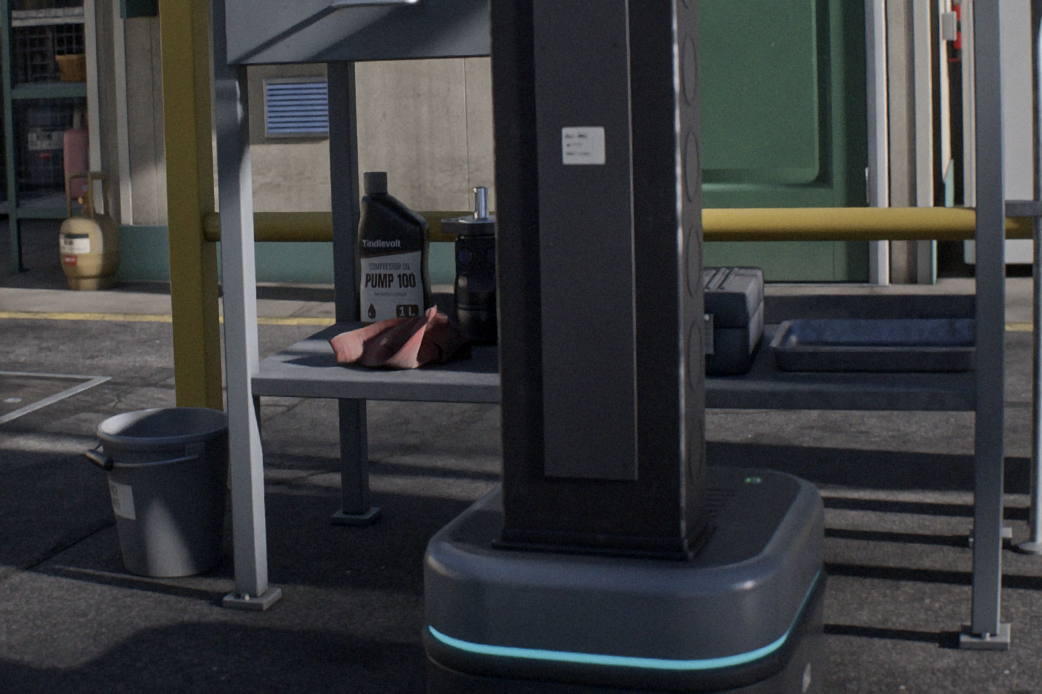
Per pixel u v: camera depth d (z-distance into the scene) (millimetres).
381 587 2804
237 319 2710
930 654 2345
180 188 3390
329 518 3203
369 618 2661
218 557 2949
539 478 1973
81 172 6096
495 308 2858
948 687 2224
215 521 2923
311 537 3091
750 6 5376
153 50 6099
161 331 5173
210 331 3417
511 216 1964
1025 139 5205
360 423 3155
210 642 2586
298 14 2631
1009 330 4471
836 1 5279
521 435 1978
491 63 1962
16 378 4550
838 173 5314
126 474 2879
